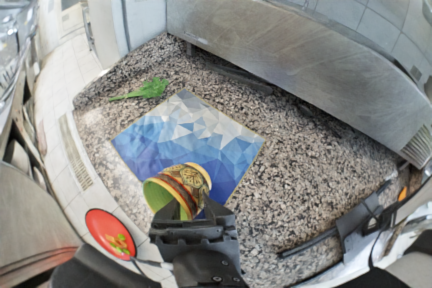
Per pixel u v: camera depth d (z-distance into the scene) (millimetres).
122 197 202
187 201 150
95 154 246
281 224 227
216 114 436
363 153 392
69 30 1933
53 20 1307
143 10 439
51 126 714
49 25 1225
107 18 383
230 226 104
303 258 150
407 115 212
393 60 379
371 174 323
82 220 277
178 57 635
